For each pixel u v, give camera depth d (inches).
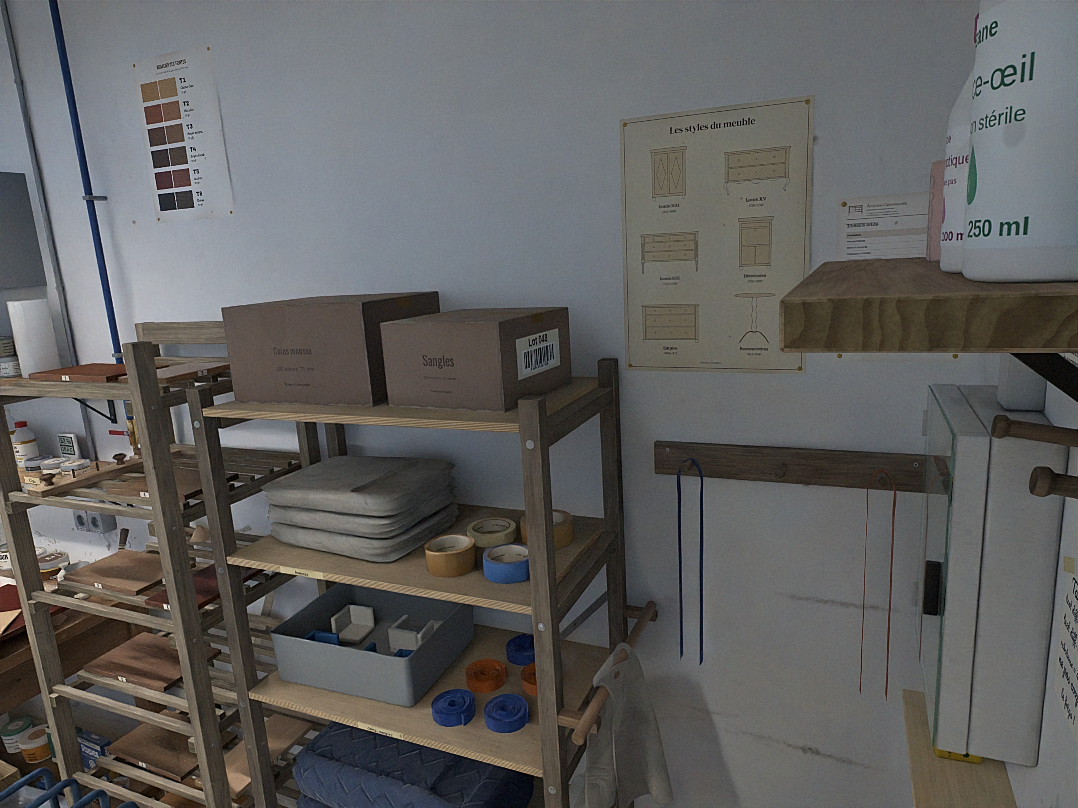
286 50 65.75
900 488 51.33
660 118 53.36
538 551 45.52
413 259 64.99
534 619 46.79
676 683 63.27
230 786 68.73
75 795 64.64
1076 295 9.32
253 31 66.79
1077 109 9.78
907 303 10.14
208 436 56.28
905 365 50.25
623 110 54.44
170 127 73.52
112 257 81.40
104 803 62.96
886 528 53.14
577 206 57.56
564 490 63.72
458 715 54.54
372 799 58.55
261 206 70.90
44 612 69.56
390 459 65.08
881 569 53.93
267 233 71.33
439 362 48.84
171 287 78.54
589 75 54.92
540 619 46.60
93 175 79.78
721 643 60.65
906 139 47.31
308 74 65.33
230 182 71.87
